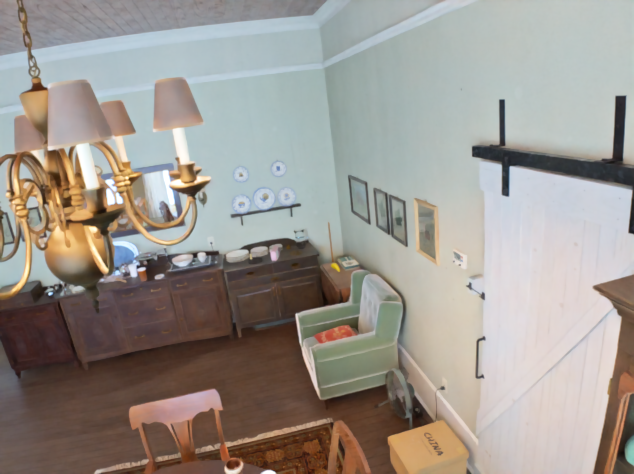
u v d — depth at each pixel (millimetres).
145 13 3435
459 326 2677
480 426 2430
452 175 2443
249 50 4503
